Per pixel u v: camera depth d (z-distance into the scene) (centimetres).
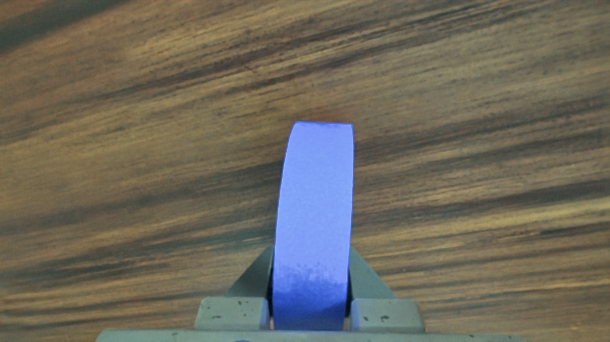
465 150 19.0
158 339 9.5
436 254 21.8
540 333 23.4
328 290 11.5
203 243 23.5
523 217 20.2
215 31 17.9
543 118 17.9
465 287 22.6
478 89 17.7
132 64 19.1
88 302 26.9
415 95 18.1
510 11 16.2
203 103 19.5
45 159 22.1
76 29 18.7
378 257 22.4
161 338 9.5
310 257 11.4
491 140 18.6
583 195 19.3
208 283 24.9
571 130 18.0
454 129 18.6
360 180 20.4
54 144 21.6
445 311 23.6
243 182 21.3
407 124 18.8
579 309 22.3
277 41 17.8
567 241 20.5
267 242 22.9
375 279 12.6
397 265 22.5
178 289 25.4
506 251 21.2
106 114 20.4
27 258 25.8
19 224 24.5
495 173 19.3
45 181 22.8
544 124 18.0
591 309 22.2
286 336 9.5
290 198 11.8
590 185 19.0
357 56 17.7
